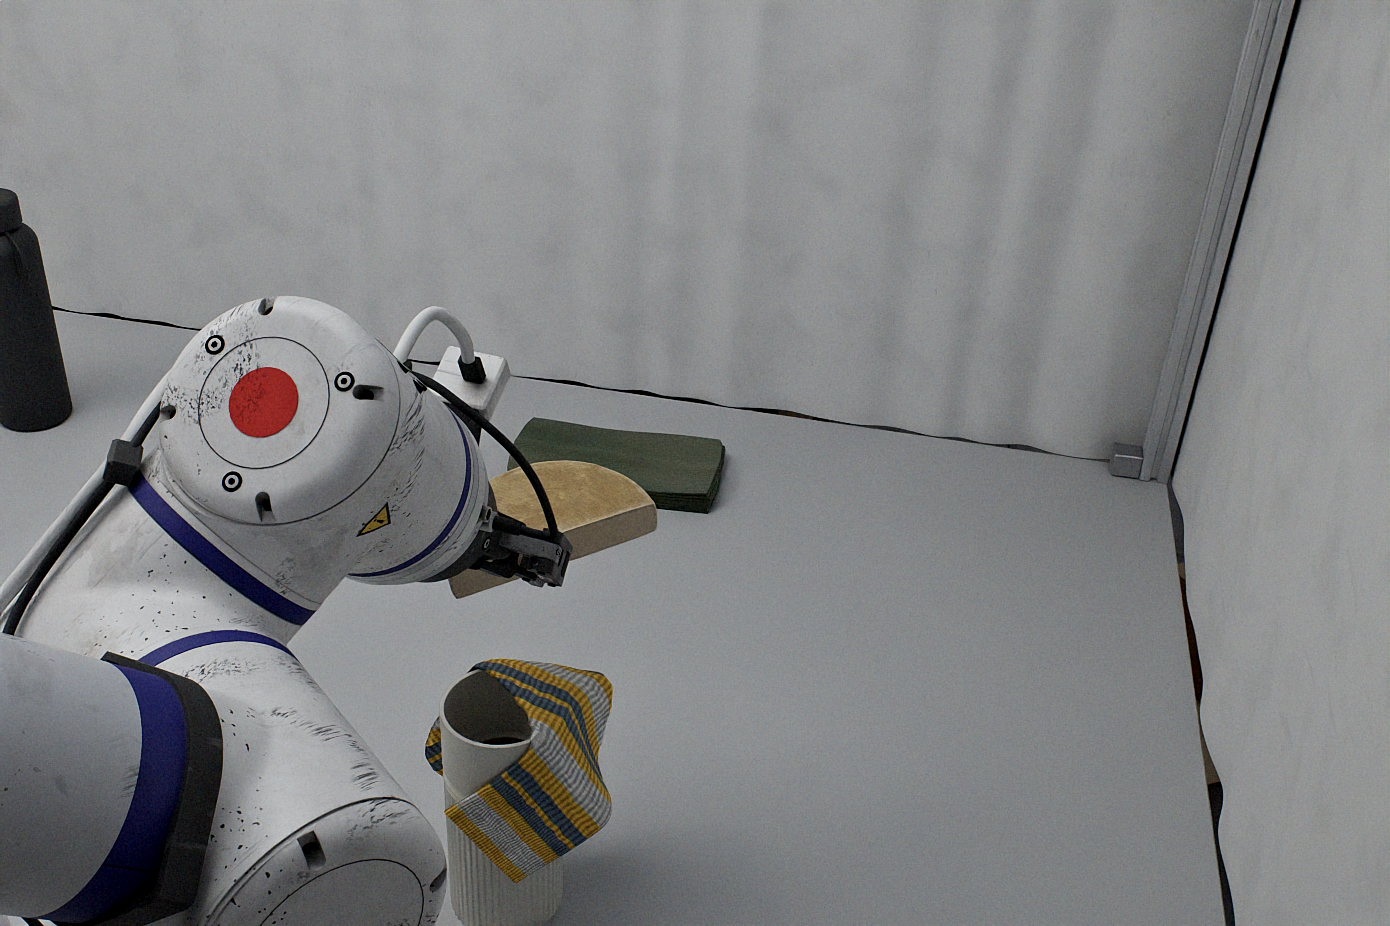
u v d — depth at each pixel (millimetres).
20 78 1615
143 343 1704
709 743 1180
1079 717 1229
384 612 1302
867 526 1456
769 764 1163
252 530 595
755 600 1344
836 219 1510
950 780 1158
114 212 1682
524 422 1595
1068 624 1337
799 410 1640
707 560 1394
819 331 1581
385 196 1602
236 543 597
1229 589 1229
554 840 945
